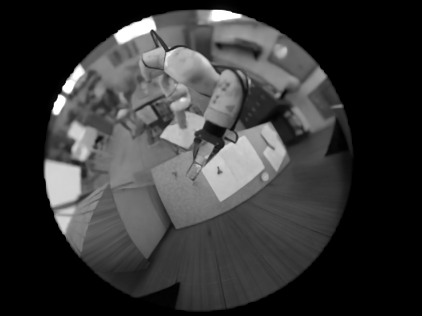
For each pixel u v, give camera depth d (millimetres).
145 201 340
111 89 1253
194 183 434
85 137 569
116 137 1498
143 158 1333
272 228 132
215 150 211
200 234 280
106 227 79
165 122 1495
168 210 402
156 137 1418
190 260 134
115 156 1366
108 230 78
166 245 232
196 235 279
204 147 484
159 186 436
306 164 236
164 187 434
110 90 1215
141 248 138
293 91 372
